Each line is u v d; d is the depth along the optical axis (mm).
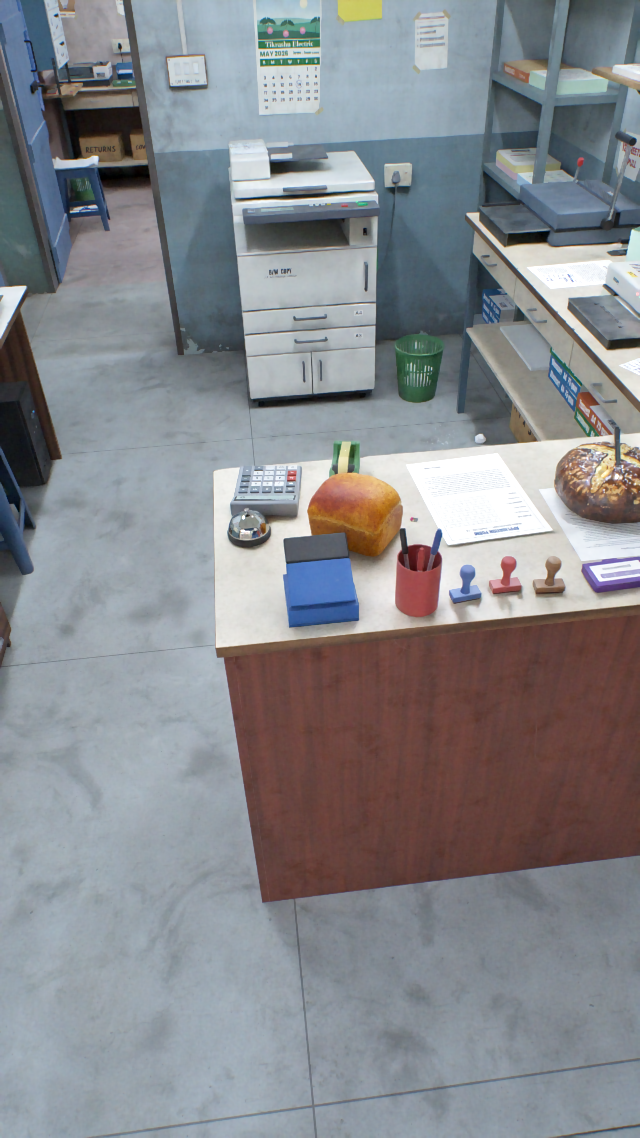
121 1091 1545
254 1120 1501
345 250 3276
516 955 1725
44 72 6376
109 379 4036
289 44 3396
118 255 5604
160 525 3024
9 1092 1550
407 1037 1605
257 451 3432
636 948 1729
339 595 1280
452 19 3407
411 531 1492
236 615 1323
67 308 4830
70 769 2148
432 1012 1640
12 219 4745
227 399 3823
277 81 3480
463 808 1674
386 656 1339
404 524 1510
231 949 1754
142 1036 1621
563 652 1385
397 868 1805
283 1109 1513
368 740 1484
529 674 1414
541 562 1408
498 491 1586
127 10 3254
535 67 3298
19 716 2300
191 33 3332
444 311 4258
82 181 6667
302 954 1741
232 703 1372
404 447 3420
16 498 2955
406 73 3518
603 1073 1544
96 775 2130
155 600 2683
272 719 1412
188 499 3157
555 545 1445
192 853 1941
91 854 1947
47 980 1714
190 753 2178
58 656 2488
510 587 1337
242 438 3524
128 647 2510
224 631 1294
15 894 1871
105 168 7402
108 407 3796
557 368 2870
